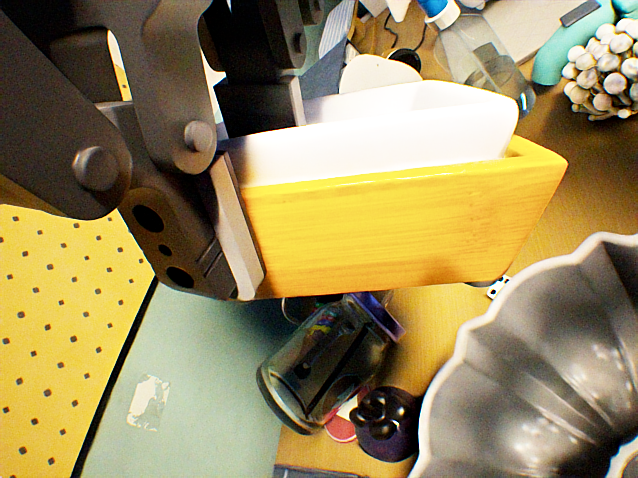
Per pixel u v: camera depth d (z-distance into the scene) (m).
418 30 0.798
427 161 0.082
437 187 0.078
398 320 0.408
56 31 0.050
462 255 0.090
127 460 0.318
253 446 0.410
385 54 0.706
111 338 0.343
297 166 0.085
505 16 0.560
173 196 0.062
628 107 0.323
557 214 0.338
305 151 0.083
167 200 0.061
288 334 0.517
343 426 0.376
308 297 0.552
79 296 0.339
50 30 0.051
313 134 0.081
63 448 0.275
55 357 0.302
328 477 0.350
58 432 0.278
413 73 0.625
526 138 0.416
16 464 0.243
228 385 0.424
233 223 0.073
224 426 0.399
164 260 0.074
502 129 0.078
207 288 0.075
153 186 0.057
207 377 0.411
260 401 0.443
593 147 0.345
